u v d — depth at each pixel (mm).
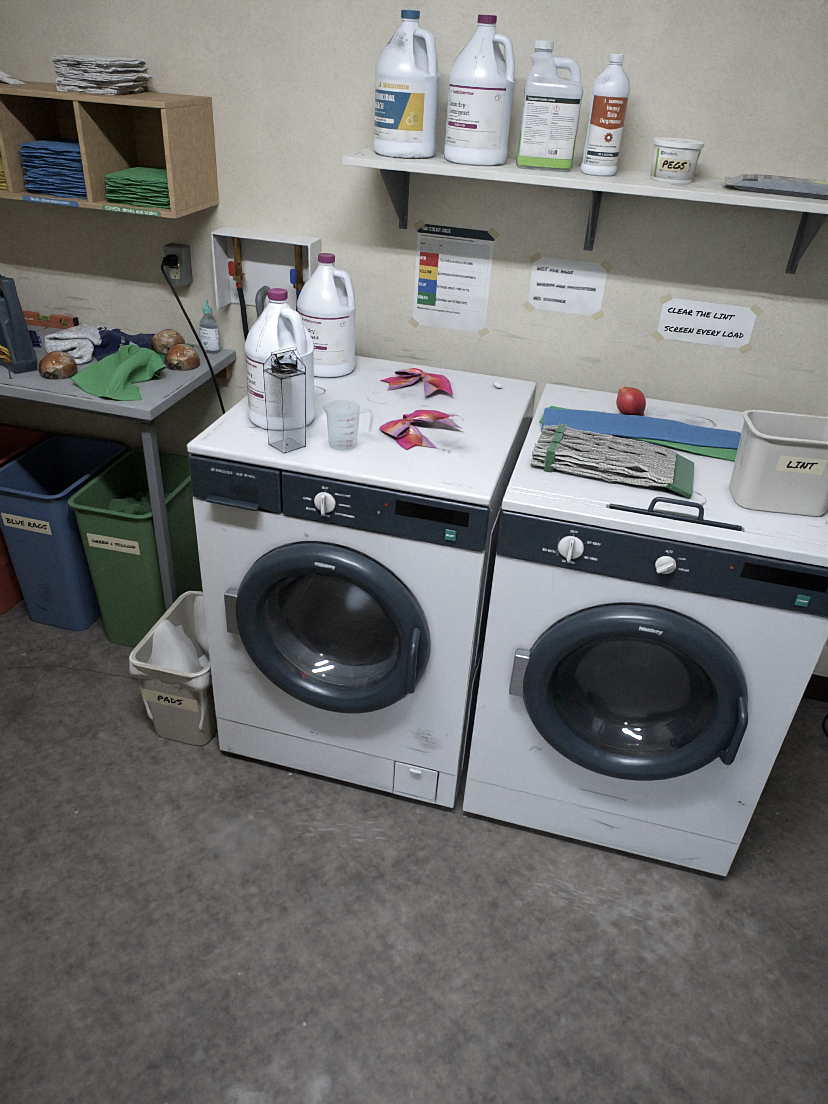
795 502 1646
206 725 2314
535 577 1729
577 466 1745
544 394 2151
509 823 2184
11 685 2518
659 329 2200
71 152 2148
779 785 2353
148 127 2270
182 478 2744
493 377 2236
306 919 1916
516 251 2193
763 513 1662
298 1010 1739
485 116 1865
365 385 2132
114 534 2438
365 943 1875
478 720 1985
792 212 1980
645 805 1987
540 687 1820
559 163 1905
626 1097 1632
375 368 2243
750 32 1821
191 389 2335
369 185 2203
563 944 1900
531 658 1802
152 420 2219
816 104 1858
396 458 1780
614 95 1806
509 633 1824
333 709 2028
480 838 2138
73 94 2033
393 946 1872
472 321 2321
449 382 2116
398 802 2222
